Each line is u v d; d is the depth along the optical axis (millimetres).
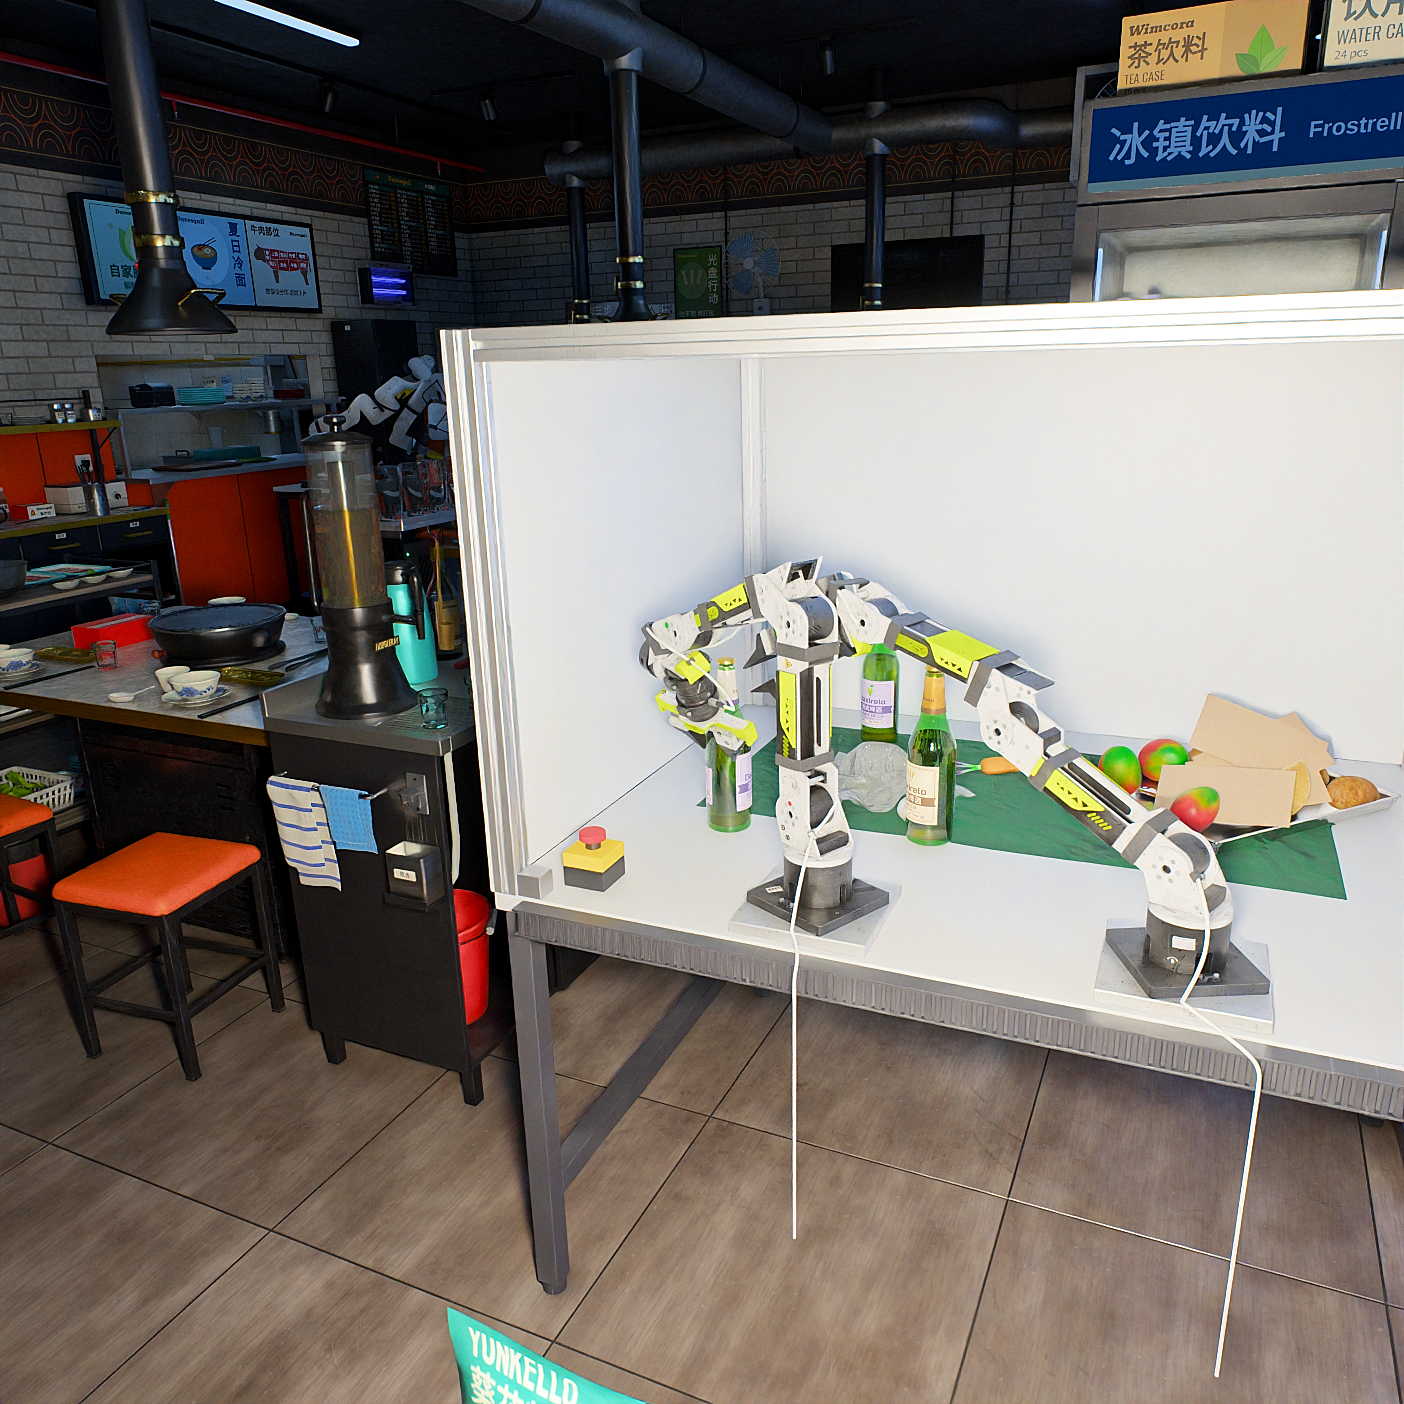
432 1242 1968
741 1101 2324
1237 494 2022
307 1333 1788
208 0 4705
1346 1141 2161
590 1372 1706
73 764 3866
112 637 3121
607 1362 1723
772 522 2399
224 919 2960
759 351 1245
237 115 5868
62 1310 1845
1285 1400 1631
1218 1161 2116
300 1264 1927
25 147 5258
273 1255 1949
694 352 1276
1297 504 1988
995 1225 1974
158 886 2365
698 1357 1727
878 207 6268
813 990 1422
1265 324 1043
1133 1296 1818
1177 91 2097
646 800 1965
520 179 7981
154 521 5575
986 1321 1778
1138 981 1320
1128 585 2142
